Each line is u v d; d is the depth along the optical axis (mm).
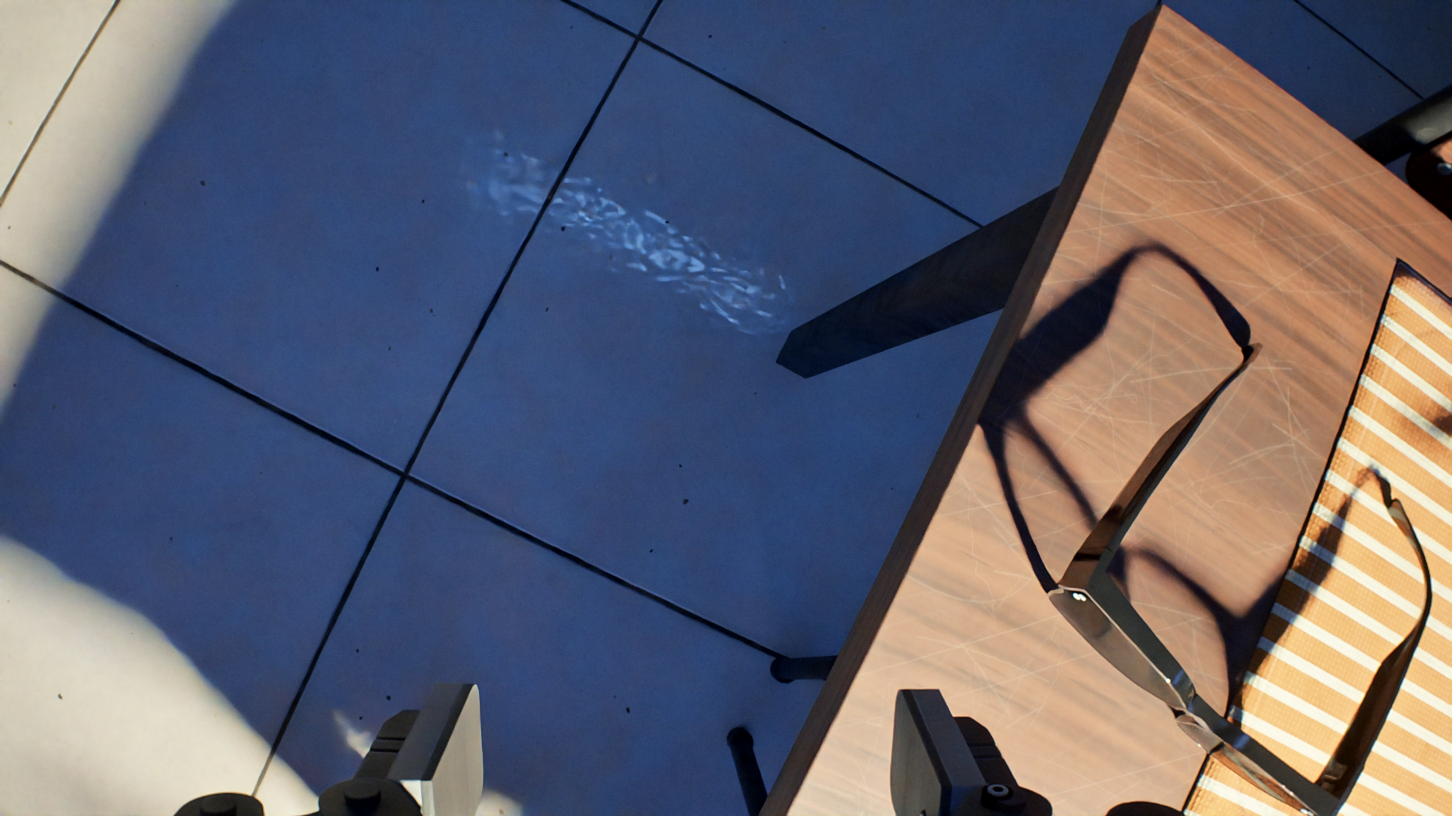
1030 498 439
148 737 1049
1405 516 459
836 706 423
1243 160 467
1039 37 1274
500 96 1148
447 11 1140
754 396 1188
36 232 1046
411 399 1118
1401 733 471
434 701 177
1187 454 454
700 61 1192
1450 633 479
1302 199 473
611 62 1173
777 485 1188
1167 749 448
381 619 1103
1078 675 441
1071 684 440
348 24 1119
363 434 1107
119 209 1065
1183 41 464
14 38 1045
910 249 1229
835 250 1212
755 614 1178
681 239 1179
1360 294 477
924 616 429
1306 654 461
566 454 1147
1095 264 450
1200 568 454
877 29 1234
